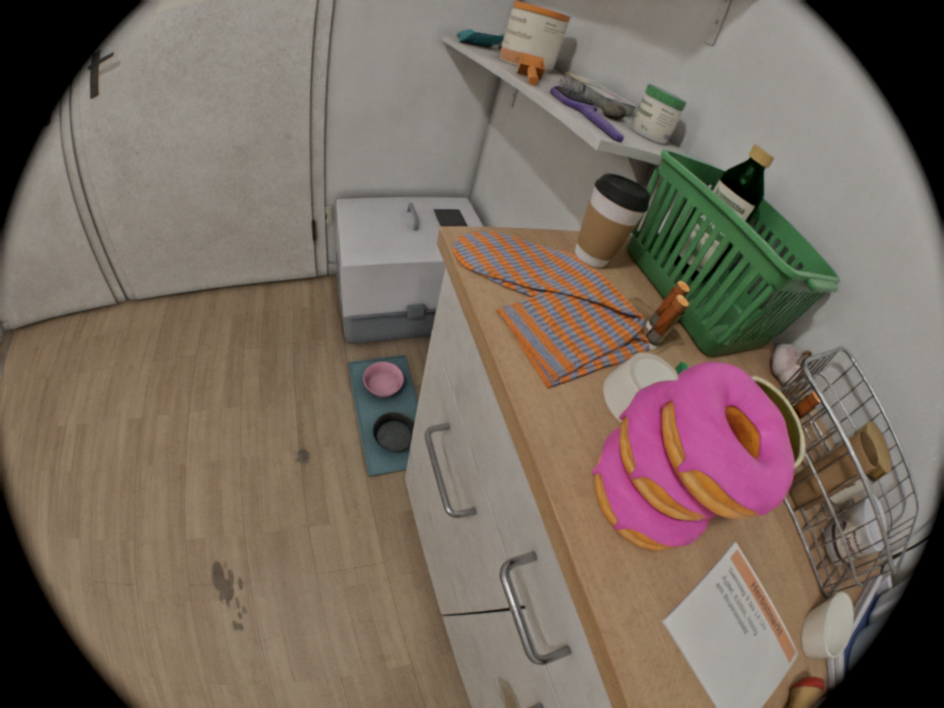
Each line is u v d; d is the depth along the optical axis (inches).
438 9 33.97
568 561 9.50
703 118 19.55
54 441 32.15
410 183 53.94
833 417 9.51
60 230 33.01
